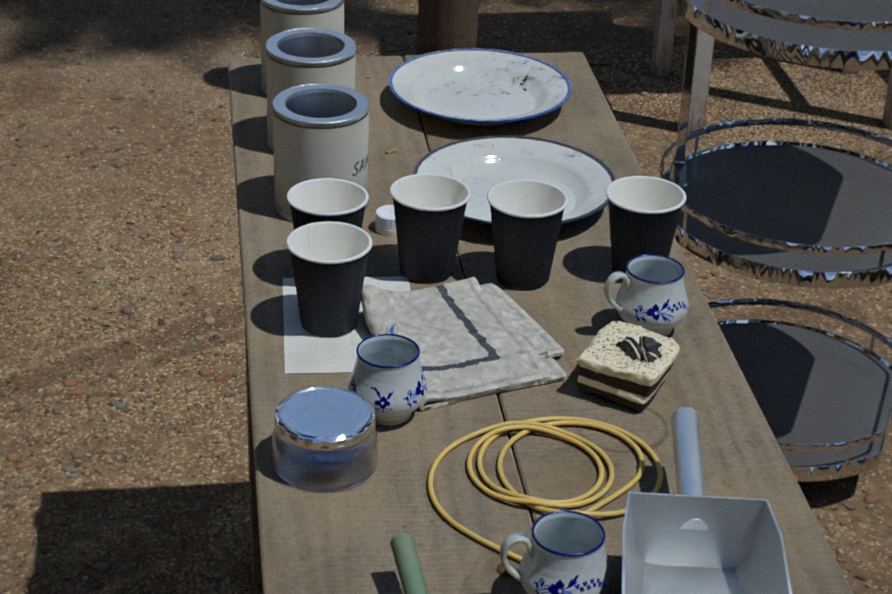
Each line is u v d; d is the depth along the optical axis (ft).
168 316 10.800
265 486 5.035
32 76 13.804
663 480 5.127
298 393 5.136
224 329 10.711
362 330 5.765
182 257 11.446
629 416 5.403
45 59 14.094
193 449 9.644
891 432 10.006
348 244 5.764
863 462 9.246
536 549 4.512
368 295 5.739
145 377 10.234
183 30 14.700
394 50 14.485
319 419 5.027
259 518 4.916
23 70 13.896
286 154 6.272
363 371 5.224
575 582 4.492
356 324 5.773
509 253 5.956
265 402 5.397
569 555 4.461
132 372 10.274
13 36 14.472
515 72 7.488
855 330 10.945
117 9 15.048
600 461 5.163
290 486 5.039
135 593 8.610
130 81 13.784
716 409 5.451
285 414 5.042
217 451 9.636
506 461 5.177
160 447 9.650
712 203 9.230
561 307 5.946
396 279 6.056
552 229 5.920
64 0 15.183
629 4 15.542
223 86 13.762
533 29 14.973
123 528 9.038
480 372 5.500
